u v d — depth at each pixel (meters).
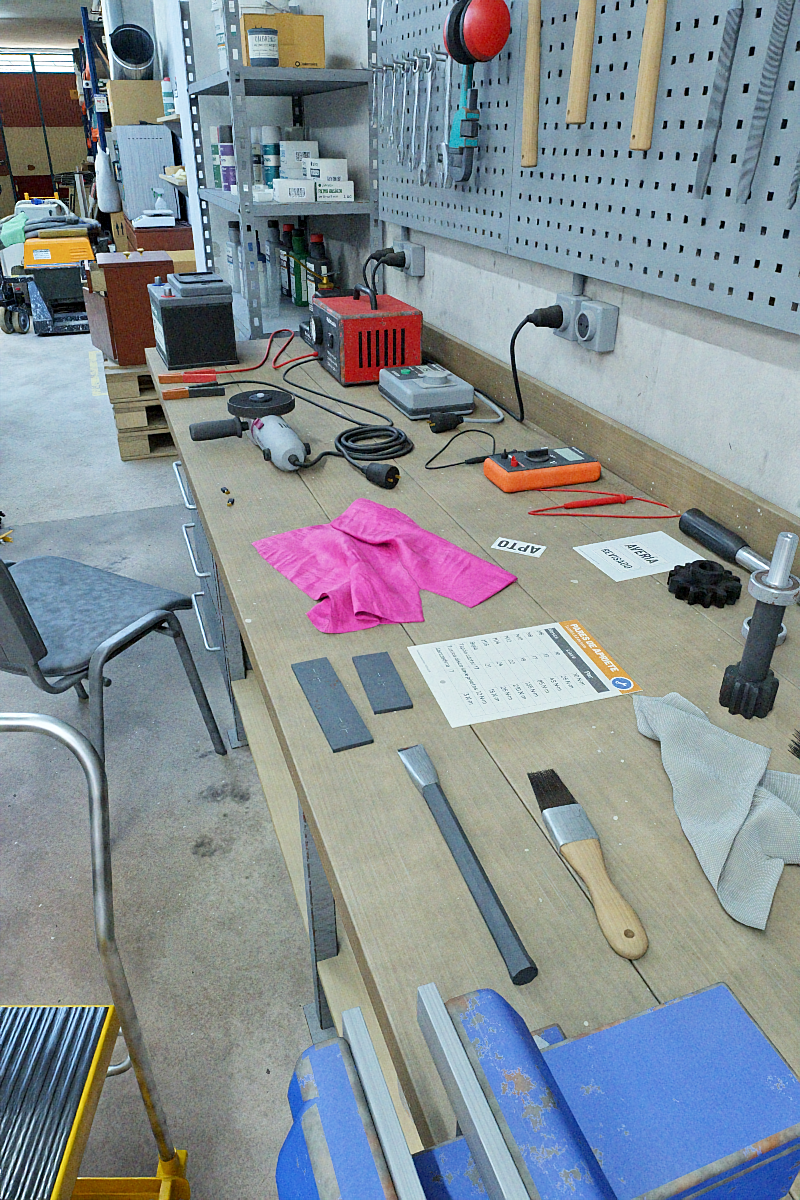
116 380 3.804
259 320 2.322
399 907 0.605
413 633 0.937
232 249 2.888
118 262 3.627
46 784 2.007
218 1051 1.421
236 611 1.010
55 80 14.850
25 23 11.380
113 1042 0.814
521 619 0.965
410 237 2.164
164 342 1.956
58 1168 0.683
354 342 1.787
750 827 0.641
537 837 0.665
